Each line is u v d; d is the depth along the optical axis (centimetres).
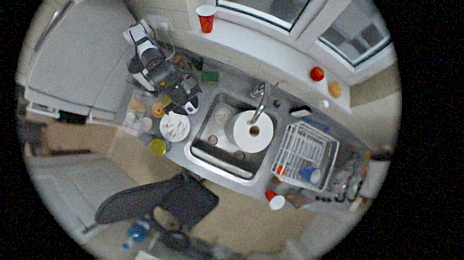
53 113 28.3
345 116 42.2
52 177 41.9
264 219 109.2
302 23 32.2
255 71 56.9
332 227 52.8
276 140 56.7
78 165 85.0
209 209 80.8
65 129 156.5
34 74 14.7
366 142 42.3
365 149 45.9
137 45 28.4
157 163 138.5
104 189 85.3
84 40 31.4
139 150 143.7
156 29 54.7
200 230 110.0
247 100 63.1
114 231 76.0
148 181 131.9
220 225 111.5
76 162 87.7
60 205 45.1
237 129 49.7
